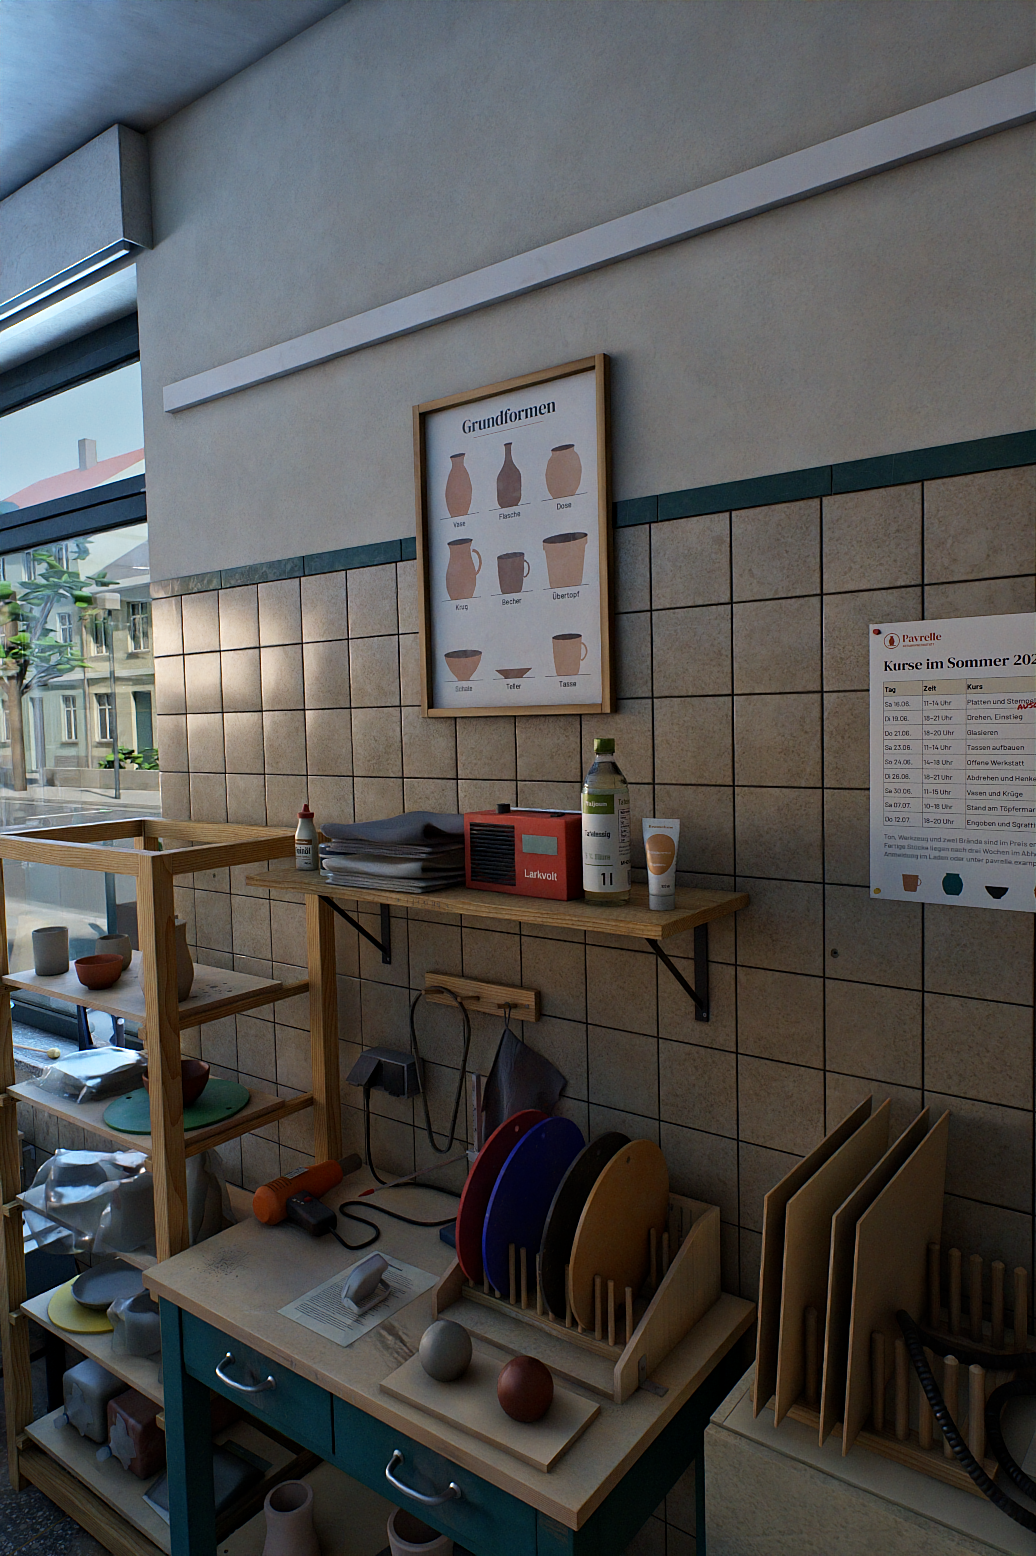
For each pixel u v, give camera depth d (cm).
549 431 185.3
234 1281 180.6
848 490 153.2
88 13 210.9
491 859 173.7
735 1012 170.4
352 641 220.5
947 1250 151.6
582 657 184.0
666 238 166.6
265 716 239.9
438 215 198.5
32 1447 238.6
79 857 203.6
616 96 173.2
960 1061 148.8
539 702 190.5
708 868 171.8
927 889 150.0
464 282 192.5
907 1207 132.1
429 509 204.1
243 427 238.2
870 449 151.1
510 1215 165.8
